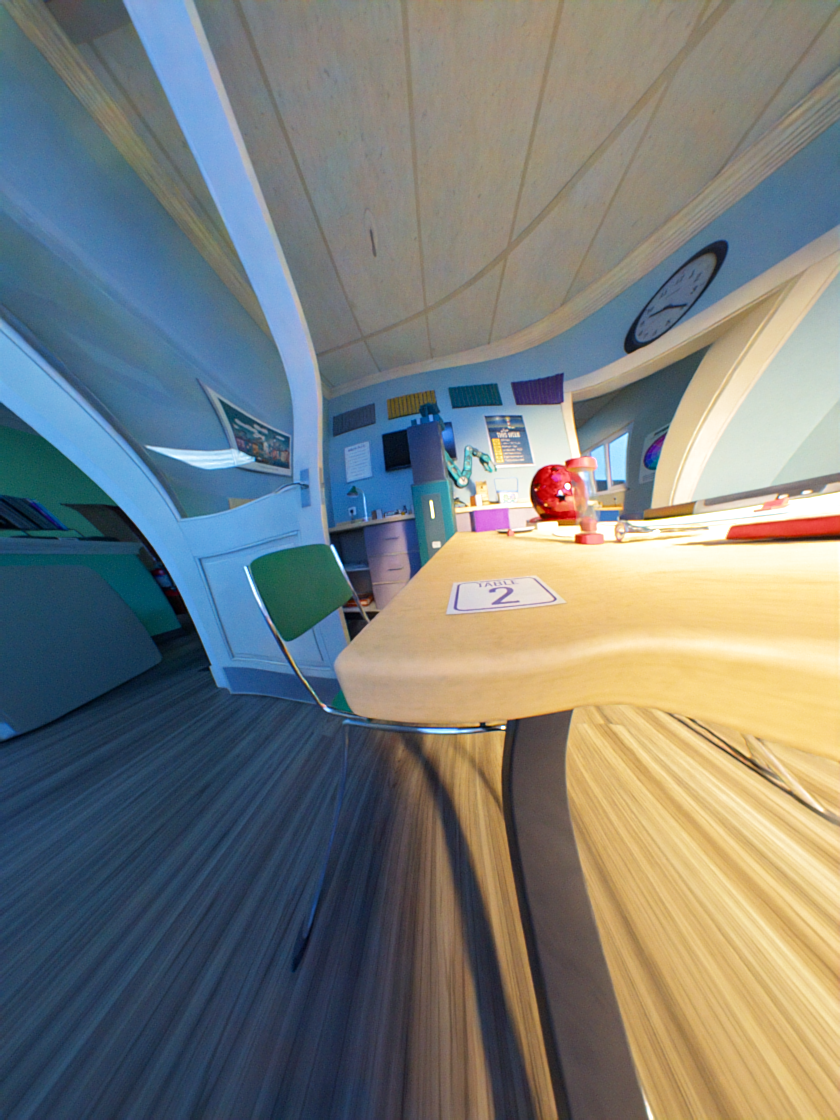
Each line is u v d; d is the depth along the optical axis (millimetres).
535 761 122
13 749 1084
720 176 1554
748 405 1709
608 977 141
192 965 456
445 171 1186
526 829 136
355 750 696
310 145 1139
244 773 651
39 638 1189
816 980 424
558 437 1938
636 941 404
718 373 1722
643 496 2500
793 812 546
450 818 477
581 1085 156
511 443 2043
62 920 569
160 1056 424
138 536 2793
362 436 2273
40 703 1162
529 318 1656
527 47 1118
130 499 816
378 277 1341
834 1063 394
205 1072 404
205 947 461
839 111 1557
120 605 1419
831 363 1667
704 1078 370
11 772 968
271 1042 396
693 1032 381
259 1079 388
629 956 396
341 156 1146
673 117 1344
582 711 712
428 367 1952
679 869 452
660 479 1924
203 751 760
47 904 599
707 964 407
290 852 492
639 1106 148
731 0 1247
